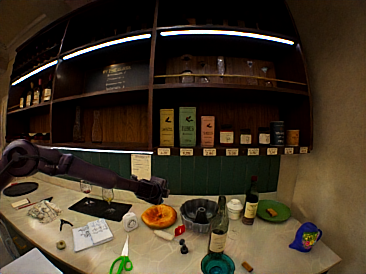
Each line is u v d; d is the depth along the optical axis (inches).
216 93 24.33
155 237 21.04
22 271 6.04
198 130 32.12
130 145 25.36
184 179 32.75
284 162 30.58
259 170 30.83
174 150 21.65
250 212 22.88
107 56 29.01
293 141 21.63
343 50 12.71
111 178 10.19
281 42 20.96
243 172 31.27
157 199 15.56
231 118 31.24
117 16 27.96
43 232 15.34
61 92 26.97
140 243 19.13
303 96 20.16
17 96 31.61
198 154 21.31
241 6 24.36
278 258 13.15
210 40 24.64
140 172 33.76
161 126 24.37
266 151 20.18
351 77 12.63
